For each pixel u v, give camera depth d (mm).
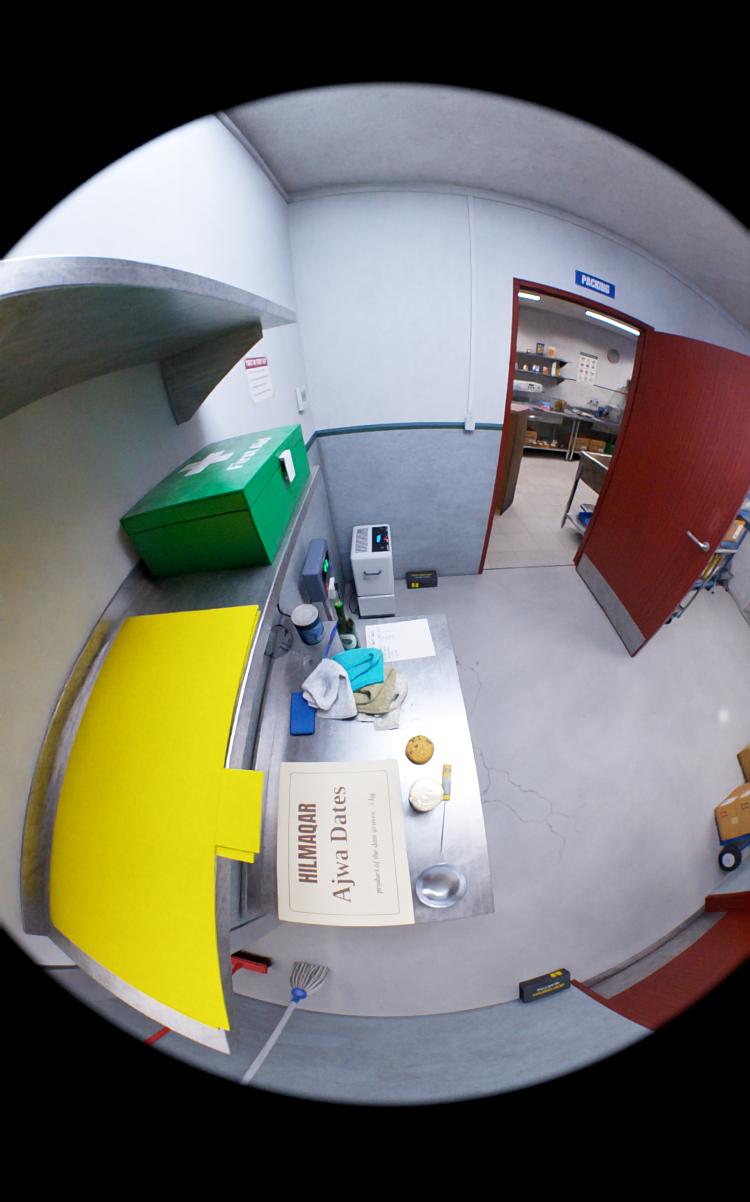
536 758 1328
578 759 1278
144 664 235
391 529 2021
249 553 324
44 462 149
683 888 499
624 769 1168
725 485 774
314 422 1448
